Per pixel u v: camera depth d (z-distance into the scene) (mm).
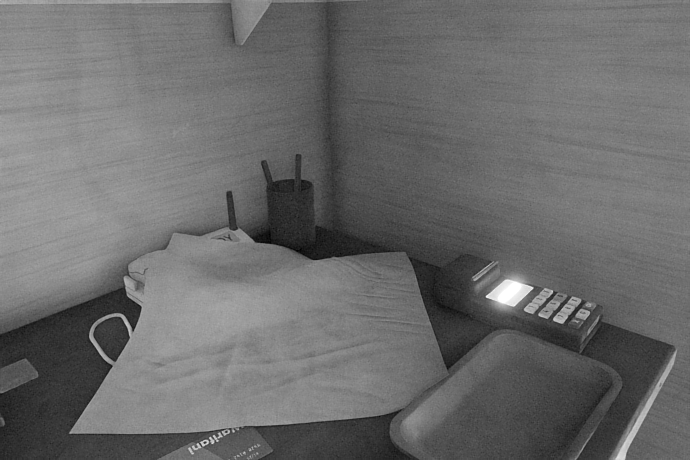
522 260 790
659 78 601
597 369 516
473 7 726
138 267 683
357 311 663
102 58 654
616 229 683
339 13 889
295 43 873
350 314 657
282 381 540
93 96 657
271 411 499
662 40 588
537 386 518
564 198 718
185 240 755
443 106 805
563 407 490
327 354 580
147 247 762
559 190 720
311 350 589
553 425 469
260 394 522
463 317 645
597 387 507
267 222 922
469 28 739
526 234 773
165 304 608
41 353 599
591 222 703
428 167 858
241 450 456
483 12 718
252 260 721
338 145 983
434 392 488
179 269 640
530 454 439
